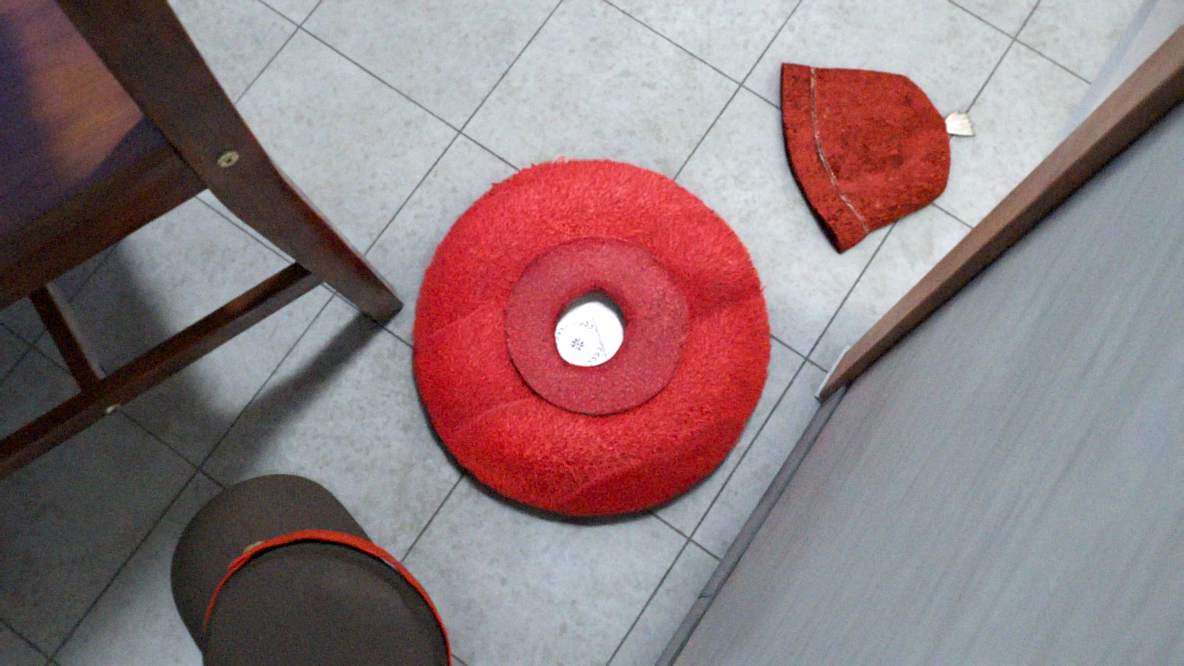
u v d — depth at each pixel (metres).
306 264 0.815
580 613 0.957
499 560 0.968
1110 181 0.450
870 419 0.674
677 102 1.081
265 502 0.947
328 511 0.955
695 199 1.034
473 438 0.960
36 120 0.582
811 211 1.053
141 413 0.998
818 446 0.850
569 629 0.953
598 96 1.082
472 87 1.083
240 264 1.035
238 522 0.935
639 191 1.009
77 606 0.954
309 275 0.844
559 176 1.019
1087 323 0.348
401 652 0.848
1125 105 0.456
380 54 1.091
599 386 0.958
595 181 1.011
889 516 0.446
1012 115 1.081
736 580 0.806
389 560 0.893
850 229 1.029
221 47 1.091
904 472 0.474
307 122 1.072
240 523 0.934
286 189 0.700
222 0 1.105
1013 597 0.260
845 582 0.446
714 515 0.979
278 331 1.018
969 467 0.375
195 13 1.101
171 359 0.825
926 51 1.098
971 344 0.514
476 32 1.098
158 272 1.032
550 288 0.980
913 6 1.110
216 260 1.035
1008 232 0.571
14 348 1.012
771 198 1.056
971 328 0.540
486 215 1.011
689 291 0.990
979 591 0.285
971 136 1.075
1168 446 0.230
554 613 0.957
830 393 0.979
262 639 0.829
